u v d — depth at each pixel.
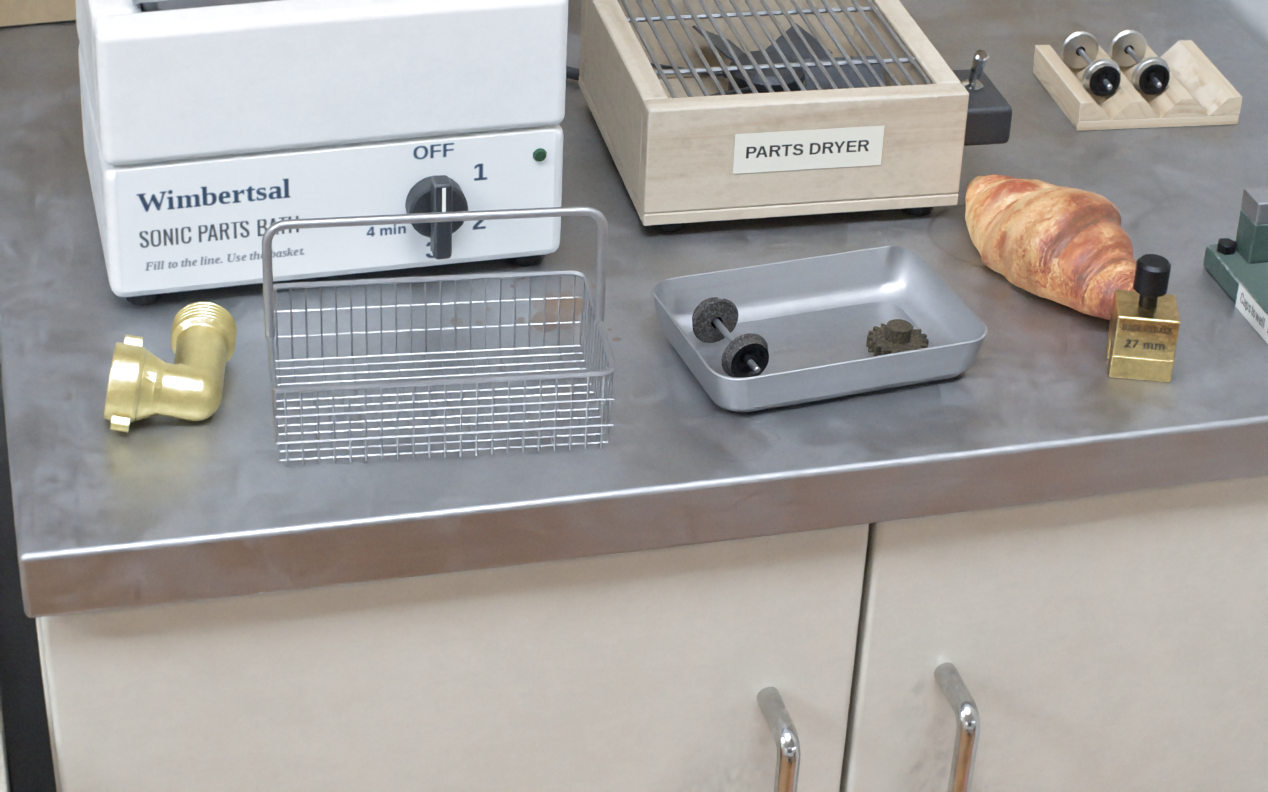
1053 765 1.164
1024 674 1.129
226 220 1.095
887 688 1.112
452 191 1.107
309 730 1.043
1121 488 1.073
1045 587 1.106
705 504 1.021
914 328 1.122
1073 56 1.334
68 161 1.225
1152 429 1.064
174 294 1.122
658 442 1.039
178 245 1.095
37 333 1.089
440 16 1.075
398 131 1.097
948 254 1.183
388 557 0.995
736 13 1.247
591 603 1.046
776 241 1.186
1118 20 1.424
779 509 1.032
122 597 0.973
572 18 1.389
